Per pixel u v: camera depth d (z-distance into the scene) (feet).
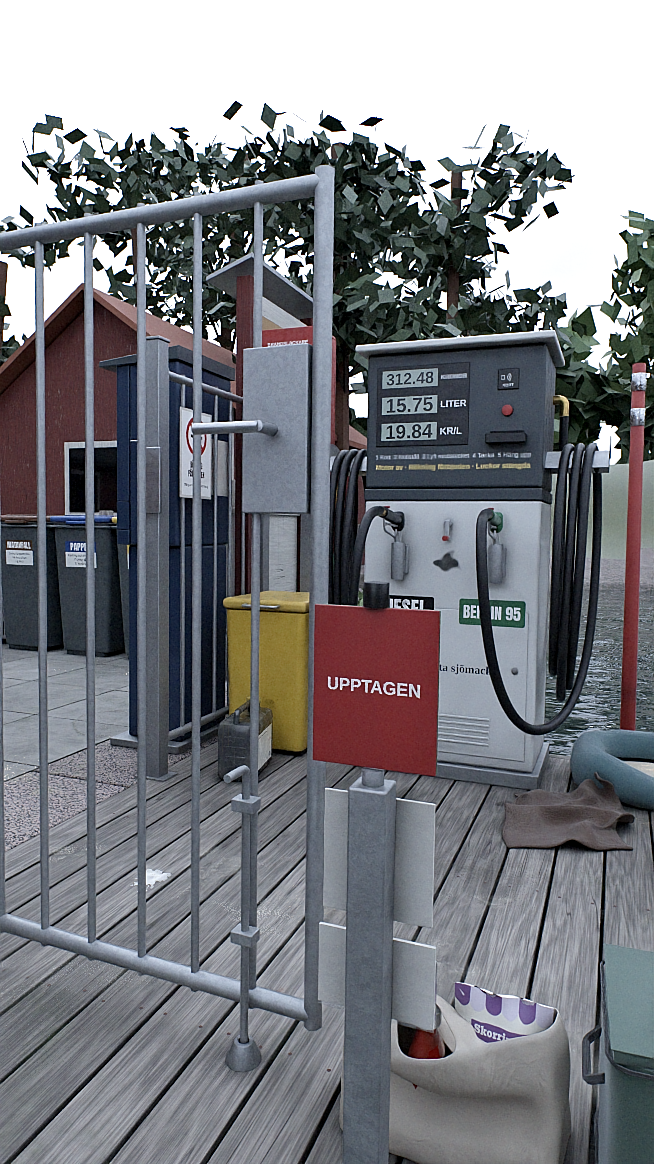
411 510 8.738
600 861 6.580
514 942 5.263
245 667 9.586
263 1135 3.564
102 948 4.520
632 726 13.090
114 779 8.515
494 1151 3.236
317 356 3.748
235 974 4.841
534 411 8.180
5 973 4.818
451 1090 3.215
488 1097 3.243
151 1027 4.319
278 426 3.844
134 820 7.348
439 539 8.636
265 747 8.893
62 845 6.743
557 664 8.234
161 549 8.415
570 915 5.648
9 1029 4.289
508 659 8.411
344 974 2.647
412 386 8.641
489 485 8.401
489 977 4.847
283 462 3.844
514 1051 3.203
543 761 8.898
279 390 3.831
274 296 12.285
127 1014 4.429
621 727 13.178
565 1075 3.306
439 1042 3.558
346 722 2.509
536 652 8.331
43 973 4.824
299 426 3.798
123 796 7.980
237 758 8.439
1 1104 3.730
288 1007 4.017
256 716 4.038
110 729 10.590
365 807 2.444
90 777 4.499
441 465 8.580
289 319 12.413
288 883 6.088
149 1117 3.662
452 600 8.619
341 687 2.507
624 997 3.243
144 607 4.300
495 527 8.031
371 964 2.466
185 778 8.622
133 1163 3.397
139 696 4.324
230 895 5.875
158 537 8.361
